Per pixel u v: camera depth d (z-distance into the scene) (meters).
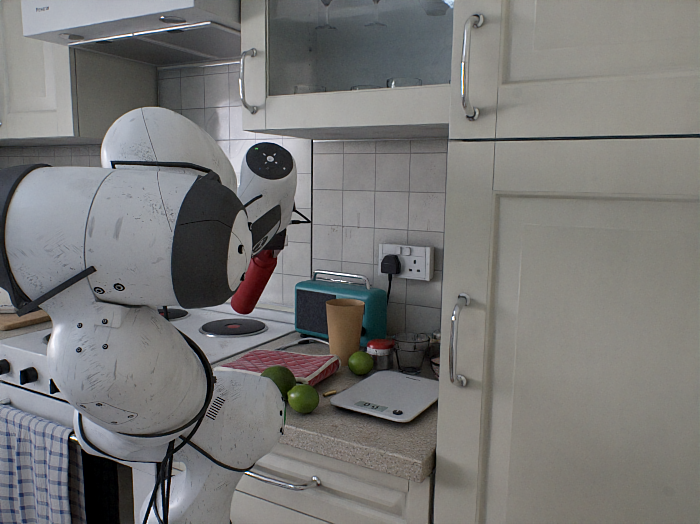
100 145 2.061
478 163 0.833
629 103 0.730
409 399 1.095
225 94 1.761
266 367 1.220
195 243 0.425
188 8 1.220
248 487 1.130
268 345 1.496
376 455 0.930
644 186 0.733
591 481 0.810
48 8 1.428
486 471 0.892
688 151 0.706
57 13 1.415
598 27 0.738
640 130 0.728
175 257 0.423
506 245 0.834
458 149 0.845
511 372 0.849
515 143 0.805
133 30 1.412
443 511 0.928
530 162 0.798
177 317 1.739
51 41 1.543
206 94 1.797
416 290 1.529
